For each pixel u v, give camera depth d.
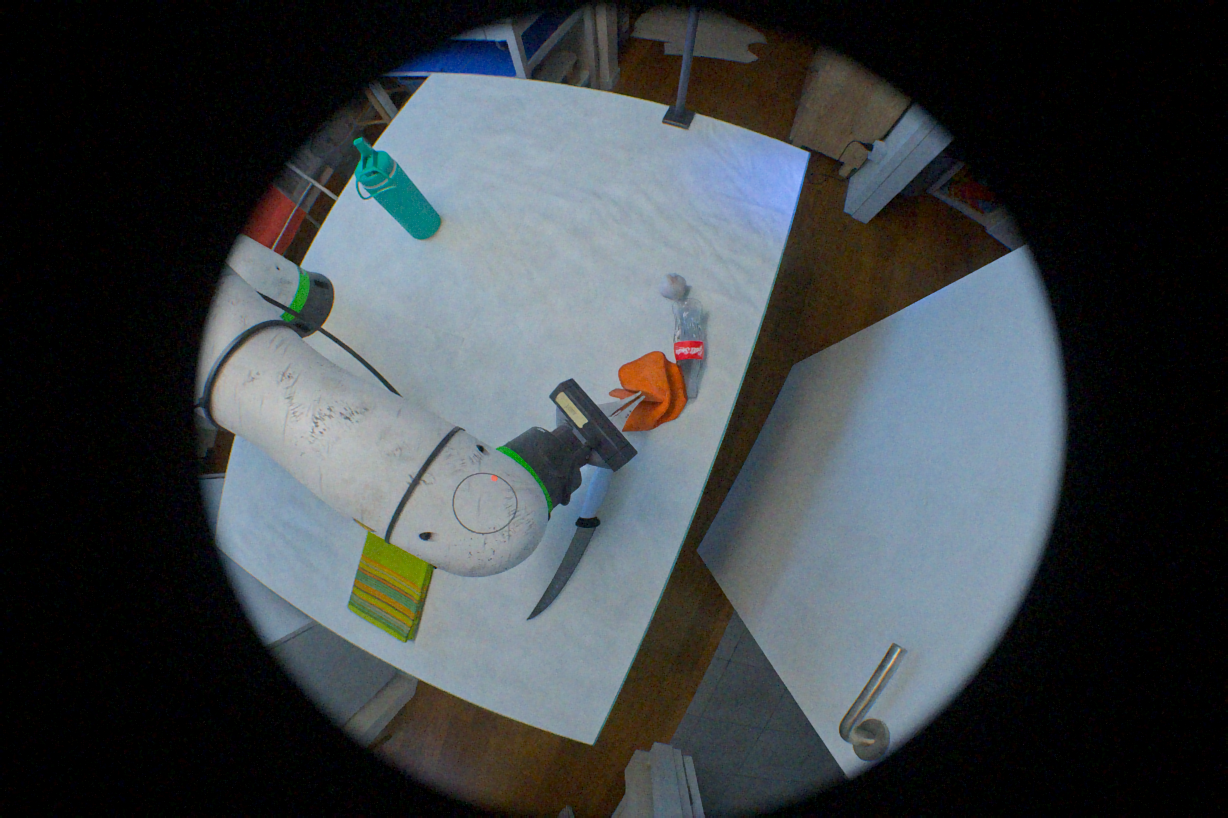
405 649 0.599
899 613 0.390
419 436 0.231
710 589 1.331
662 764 1.143
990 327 0.452
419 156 0.688
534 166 0.683
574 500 0.627
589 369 0.646
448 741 1.259
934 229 1.472
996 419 0.383
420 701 1.276
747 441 1.379
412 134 0.695
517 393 0.642
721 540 1.155
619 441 0.428
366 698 0.991
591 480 0.615
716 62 1.552
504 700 0.593
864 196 1.329
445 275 0.661
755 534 0.945
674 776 1.087
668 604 1.326
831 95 1.093
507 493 0.245
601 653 0.604
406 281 0.660
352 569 0.612
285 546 0.613
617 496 0.628
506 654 0.602
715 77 1.539
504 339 0.651
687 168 0.684
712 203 0.676
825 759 1.254
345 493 0.206
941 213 1.482
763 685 1.294
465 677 0.596
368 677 0.987
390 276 0.662
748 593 0.800
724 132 0.694
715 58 1.555
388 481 0.211
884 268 1.447
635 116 0.696
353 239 0.670
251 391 0.187
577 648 0.604
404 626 0.585
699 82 1.534
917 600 0.374
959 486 0.402
